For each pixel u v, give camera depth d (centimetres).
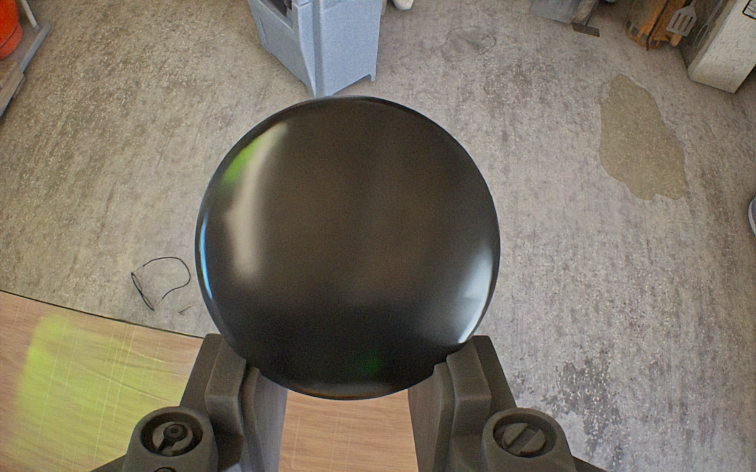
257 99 154.0
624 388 120.7
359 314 7.8
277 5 127.9
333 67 141.0
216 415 7.3
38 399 44.4
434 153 8.1
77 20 170.3
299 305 7.7
